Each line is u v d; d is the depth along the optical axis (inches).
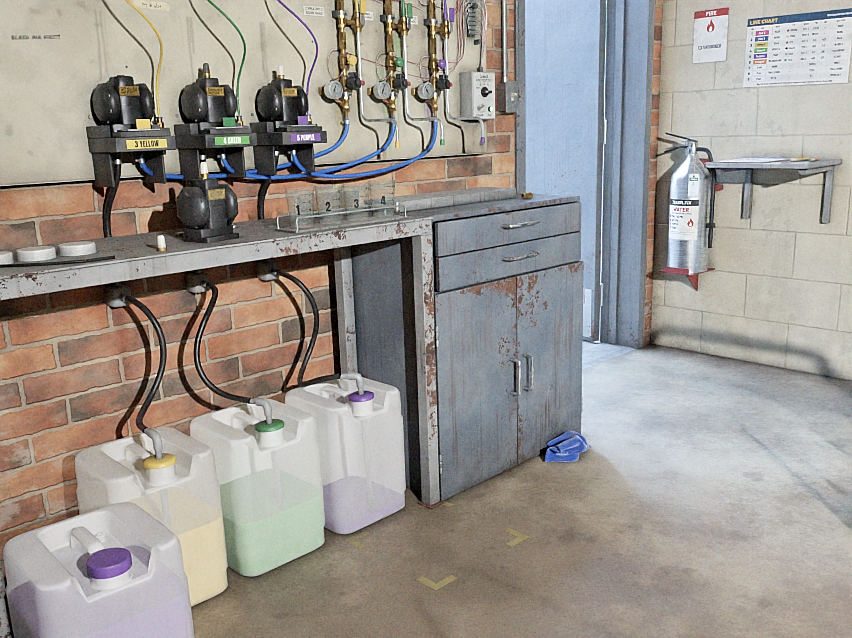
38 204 77.06
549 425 108.94
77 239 80.10
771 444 109.72
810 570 79.08
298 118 86.59
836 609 72.72
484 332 96.64
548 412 108.32
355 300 100.34
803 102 131.92
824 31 127.55
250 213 93.28
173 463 72.94
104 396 84.49
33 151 74.36
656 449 109.35
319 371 103.89
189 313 89.84
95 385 83.64
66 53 75.05
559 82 157.77
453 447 95.91
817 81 129.69
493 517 91.91
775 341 142.93
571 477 101.59
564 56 155.61
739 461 104.65
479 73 109.88
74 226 79.71
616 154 151.78
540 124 163.83
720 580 77.88
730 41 138.51
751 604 73.89
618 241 155.39
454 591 77.54
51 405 80.82
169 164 83.68
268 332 97.52
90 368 83.00
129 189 82.98
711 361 148.04
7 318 76.69
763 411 122.09
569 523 89.95
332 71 96.03
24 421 79.23
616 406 126.34
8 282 58.78
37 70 73.55
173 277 87.85
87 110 77.14
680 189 141.91
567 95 156.67
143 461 73.01
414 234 86.20
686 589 76.58
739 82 138.75
